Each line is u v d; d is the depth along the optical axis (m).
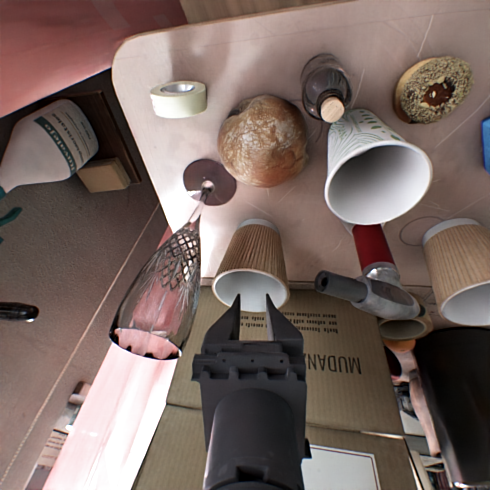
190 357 0.439
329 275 0.243
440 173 0.301
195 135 0.314
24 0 0.308
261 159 0.255
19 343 0.443
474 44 0.217
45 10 0.331
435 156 0.288
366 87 0.251
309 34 0.229
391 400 0.353
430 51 0.225
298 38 0.232
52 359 0.507
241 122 0.252
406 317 0.270
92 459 0.364
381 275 0.283
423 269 0.417
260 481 0.130
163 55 0.258
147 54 0.260
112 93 0.671
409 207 0.216
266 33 0.234
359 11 0.214
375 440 0.325
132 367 0.454
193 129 0.309
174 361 0.684
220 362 0.179
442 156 0.287
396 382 0.777
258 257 0.323
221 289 0.368
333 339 0.425
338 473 0.304
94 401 0.394
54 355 0.511
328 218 0.373
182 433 0.359
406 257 0.404
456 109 0.253
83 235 0.583
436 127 0.267
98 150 0.523
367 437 0.329
